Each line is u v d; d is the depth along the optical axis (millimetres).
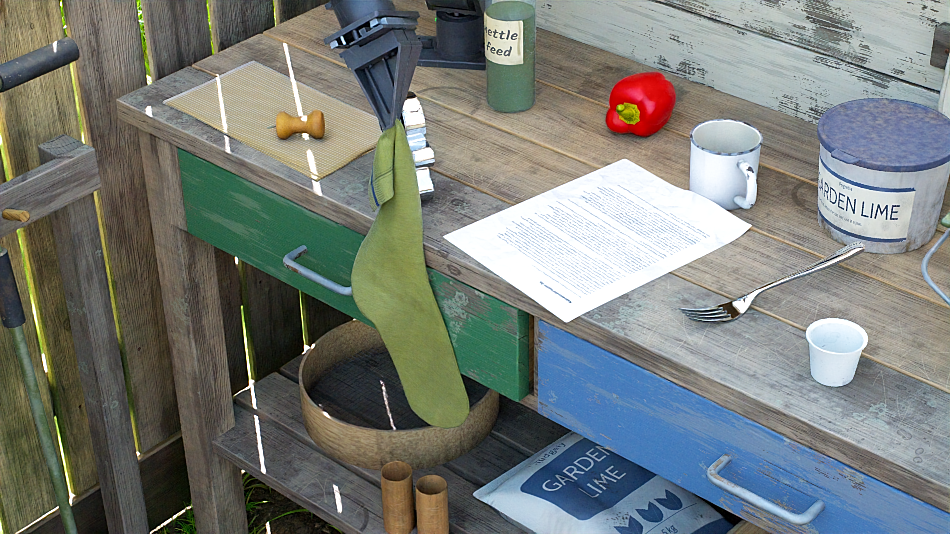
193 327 2360
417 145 1917
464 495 2368
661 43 2216
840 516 1634
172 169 2178
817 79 2072
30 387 2127
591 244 1875
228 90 2199
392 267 1882
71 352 2422
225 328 2660
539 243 1879
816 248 1861
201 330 2375
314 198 1988
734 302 1766
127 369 2528
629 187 1978
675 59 2212
